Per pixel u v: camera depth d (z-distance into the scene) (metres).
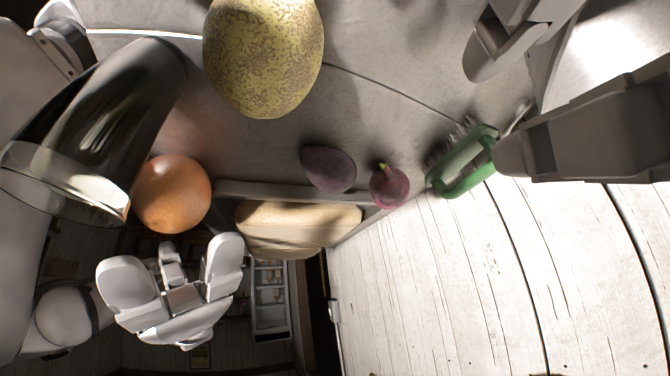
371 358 0.532
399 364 0.406
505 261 0.238
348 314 0.737
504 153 0.068
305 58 0.080
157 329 0.073
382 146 0.251
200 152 0.193
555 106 0.102
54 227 0.531
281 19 0.060
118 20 0.054
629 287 0.071
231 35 0.057
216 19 0.054
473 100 0.189
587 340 0.095
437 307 0.349
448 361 0.283
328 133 0.212
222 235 0.086
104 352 0.886
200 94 0.131
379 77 0.155
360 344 0.613
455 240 0.339
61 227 0.751
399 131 0.227
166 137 0.158
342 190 0.238
